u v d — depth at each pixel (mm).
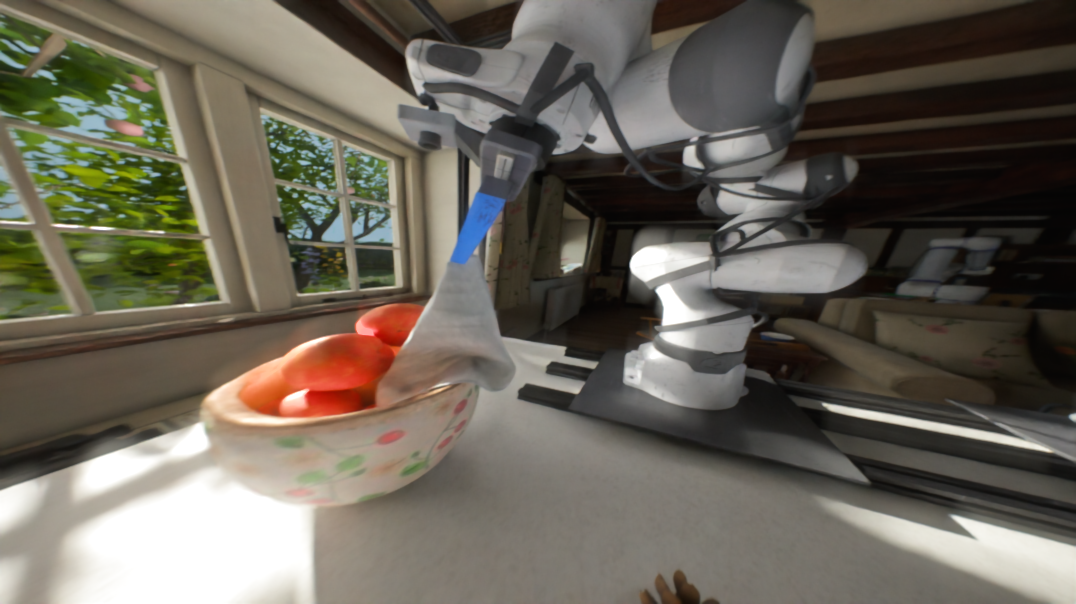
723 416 355
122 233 612
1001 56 747
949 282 2674
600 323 2961
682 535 218
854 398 434
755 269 308
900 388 829
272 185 818
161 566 184
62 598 165
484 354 263
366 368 233
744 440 307
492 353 258
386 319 281
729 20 158
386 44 695
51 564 182
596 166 1607
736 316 347
